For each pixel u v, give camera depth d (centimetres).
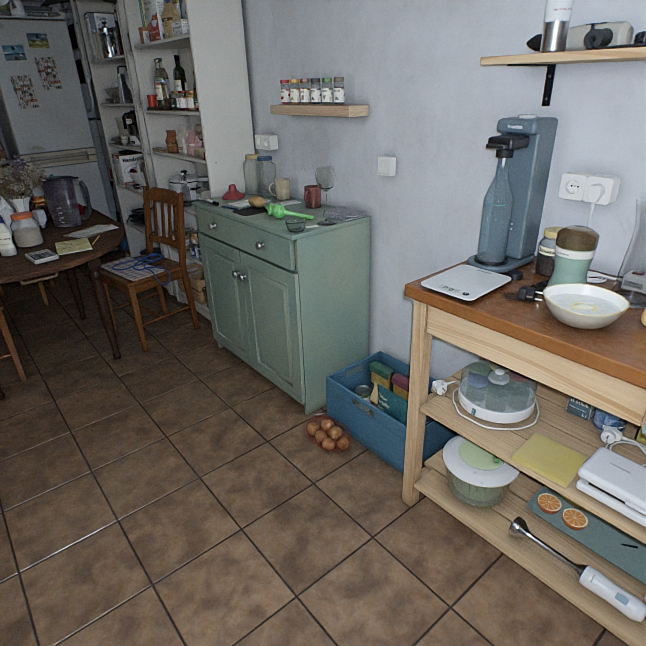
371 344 238.4
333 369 226.7
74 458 203.5
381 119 188.5
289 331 209.1
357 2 179.5
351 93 196.5
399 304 213.7
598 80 126.3
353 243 207.1
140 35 267.9
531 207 139.6
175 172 316.4
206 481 189.4
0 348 294.3
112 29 316.6
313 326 208.5
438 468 175.4
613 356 98.6
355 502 177.6
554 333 108.2
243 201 239.4
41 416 230.8
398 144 185.8
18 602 145.8
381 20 173.7
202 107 235.7
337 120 207.7
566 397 155.5
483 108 154.1
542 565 138.8
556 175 142.8
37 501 182.4
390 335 225.1
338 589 147.1
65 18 370.6
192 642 134.0
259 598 145.2
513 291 130.1
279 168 252.6
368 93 189.4
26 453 207.2
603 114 128.0
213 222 234.4
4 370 270.5
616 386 102.4
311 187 225.9
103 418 228.0
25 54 362.1
